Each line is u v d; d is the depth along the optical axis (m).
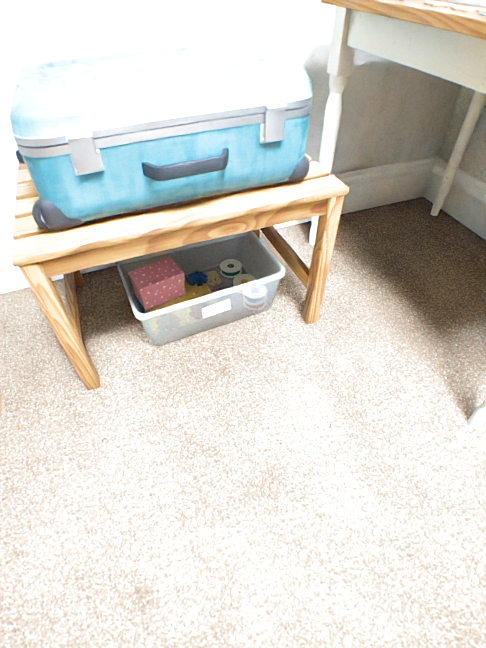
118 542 0.699
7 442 0.841
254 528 0.714
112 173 0.621
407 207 1.524
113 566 0.670
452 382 0.934
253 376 0.959
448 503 0.735
